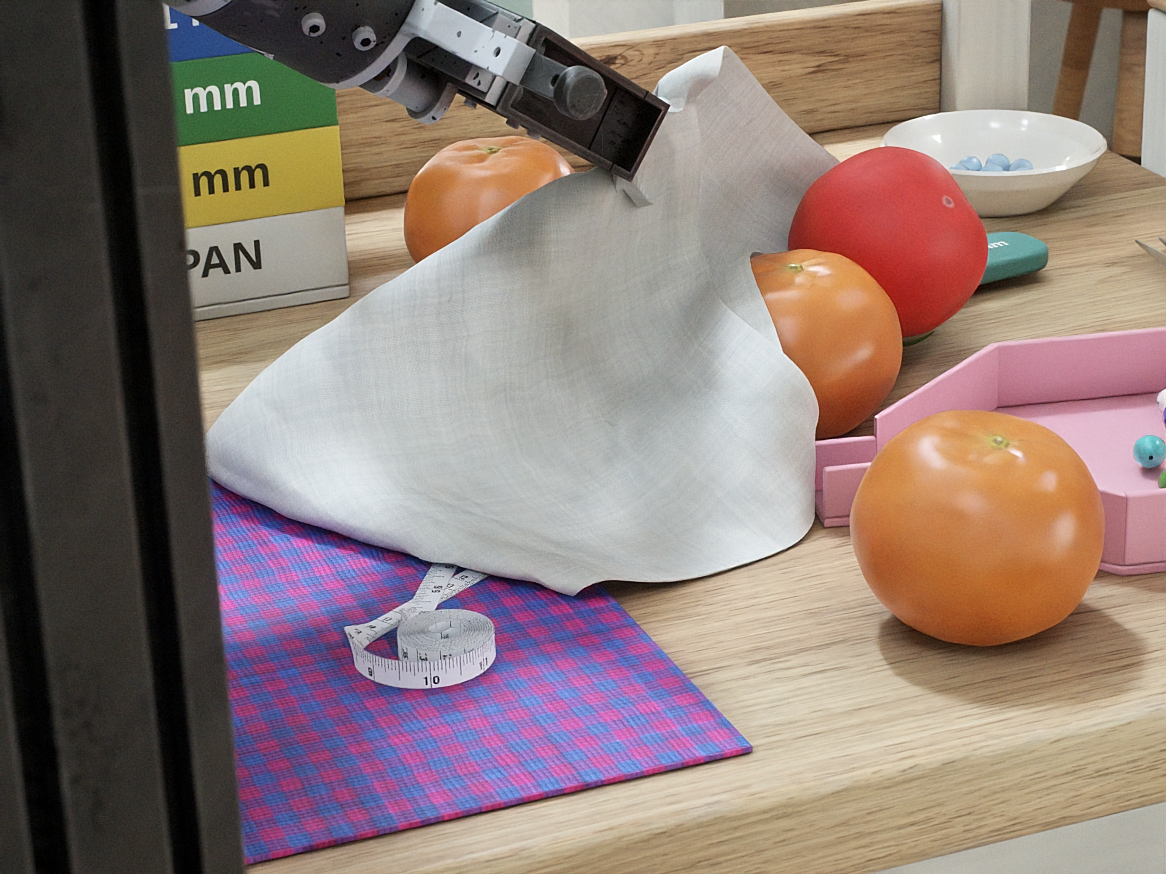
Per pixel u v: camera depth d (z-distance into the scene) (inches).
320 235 37.64
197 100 36.33
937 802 25.93
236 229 37.16
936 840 26.08
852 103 44.81
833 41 44.29
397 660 27.05
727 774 25.52
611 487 31.02
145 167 12.08
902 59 44.87
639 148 31.71
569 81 26.97
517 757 25.79
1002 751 26.01
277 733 26.38
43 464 11.45
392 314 31.41
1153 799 26.92
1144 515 28.88
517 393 31.99
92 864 12.20
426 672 27.04
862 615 28.49
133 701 12.44
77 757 11.98
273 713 26.76
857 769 25.57
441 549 29.53
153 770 12.70
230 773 13.52
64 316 11.51
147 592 12.95
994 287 37.66
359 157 42.01
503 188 36.79
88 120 11.55
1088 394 33.42
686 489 30.57
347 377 31.23
